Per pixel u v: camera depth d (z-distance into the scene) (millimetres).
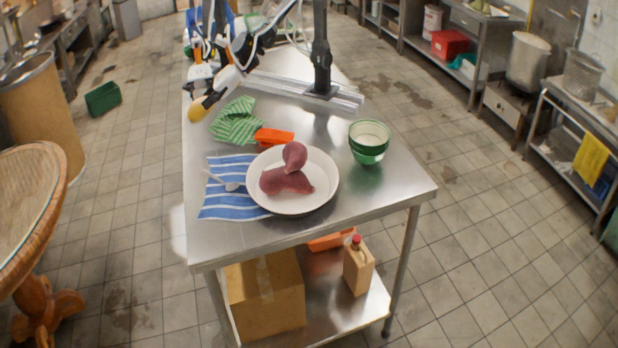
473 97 2947
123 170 2541
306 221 944
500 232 1972
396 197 1001
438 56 3449
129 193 2339
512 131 2813
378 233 2024
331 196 959
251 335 1322
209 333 1584
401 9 3780
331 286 1535
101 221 2135
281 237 906
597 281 1607
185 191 1045
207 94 1156
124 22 4885
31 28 3252
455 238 1964
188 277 1823
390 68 3735
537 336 1444
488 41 3220
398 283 1309
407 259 1230
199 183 1071
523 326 1499
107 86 3451
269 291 1214
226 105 1426
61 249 1943
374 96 3247
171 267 1871
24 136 2015
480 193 2238
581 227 1937
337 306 1460
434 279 1768
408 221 1138
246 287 1228
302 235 926
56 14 3707
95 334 1533
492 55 3213
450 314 1607
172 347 1521
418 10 3885
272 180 965
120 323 1595
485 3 2701
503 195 2213
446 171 2419
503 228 1994
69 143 2361
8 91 1801
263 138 1178
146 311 1658
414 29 4013
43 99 2030
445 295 1690
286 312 1302
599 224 1937
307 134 1249
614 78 1858
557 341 1399
